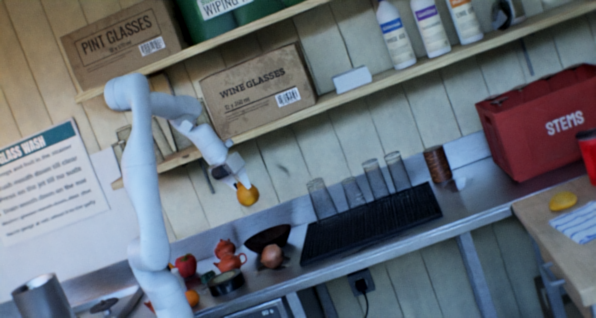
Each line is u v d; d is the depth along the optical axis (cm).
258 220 281.1
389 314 285.8
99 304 259.9
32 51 277.3
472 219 214.2
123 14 244.9
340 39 267.0
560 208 188.6
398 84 268.4
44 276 268.0
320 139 274.7
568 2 255.3
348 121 272.6
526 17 249.7
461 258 279.1
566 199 188.3
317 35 267.4
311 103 246.1
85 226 289.0
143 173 191.8
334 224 260.5
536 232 182.7
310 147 275.6
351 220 255.3
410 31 264.3
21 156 284.9
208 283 237.5
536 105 220.5
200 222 284.9
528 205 203.6
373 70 268.2
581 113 220.4
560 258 162.5
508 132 222.7
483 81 265.5
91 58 248.4
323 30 266.9
